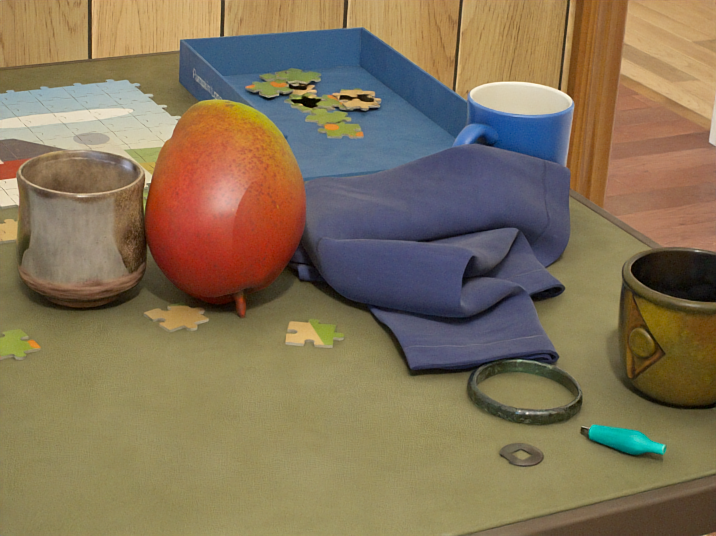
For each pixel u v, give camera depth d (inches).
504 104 54.22
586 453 41.31
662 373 42.85
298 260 49.60
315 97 62.93
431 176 50.31
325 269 47.45
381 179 50.59
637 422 42.82
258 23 70.53
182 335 45.67
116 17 67.61
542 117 51.39
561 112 51.76
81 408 41.88
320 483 39.42
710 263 44.75
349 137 59.43
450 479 39.90
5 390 42.46
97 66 65.24
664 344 42.47
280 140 46.77
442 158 50.74
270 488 39.11
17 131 58.35
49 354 44.28
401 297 46.24
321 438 41.25
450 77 75.76
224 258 45.28
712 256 44.68
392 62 63.95
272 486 39.19
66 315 46.33
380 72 65.01
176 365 44.14
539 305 48.56
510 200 50.20
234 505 38.38
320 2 71.46
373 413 42.48
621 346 43.79
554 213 51.10
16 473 39.05
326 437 41.30
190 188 45.36
